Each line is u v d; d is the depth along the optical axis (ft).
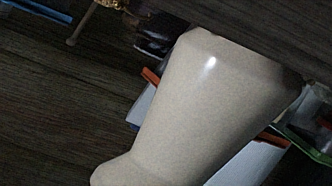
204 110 0.896
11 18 2.582
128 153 1.013
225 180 2.249
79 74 2.795
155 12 1.916
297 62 0.614
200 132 0.910
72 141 2.923
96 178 0.989
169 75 0.942
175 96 0.920
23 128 2.821
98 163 3.023
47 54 2.706
